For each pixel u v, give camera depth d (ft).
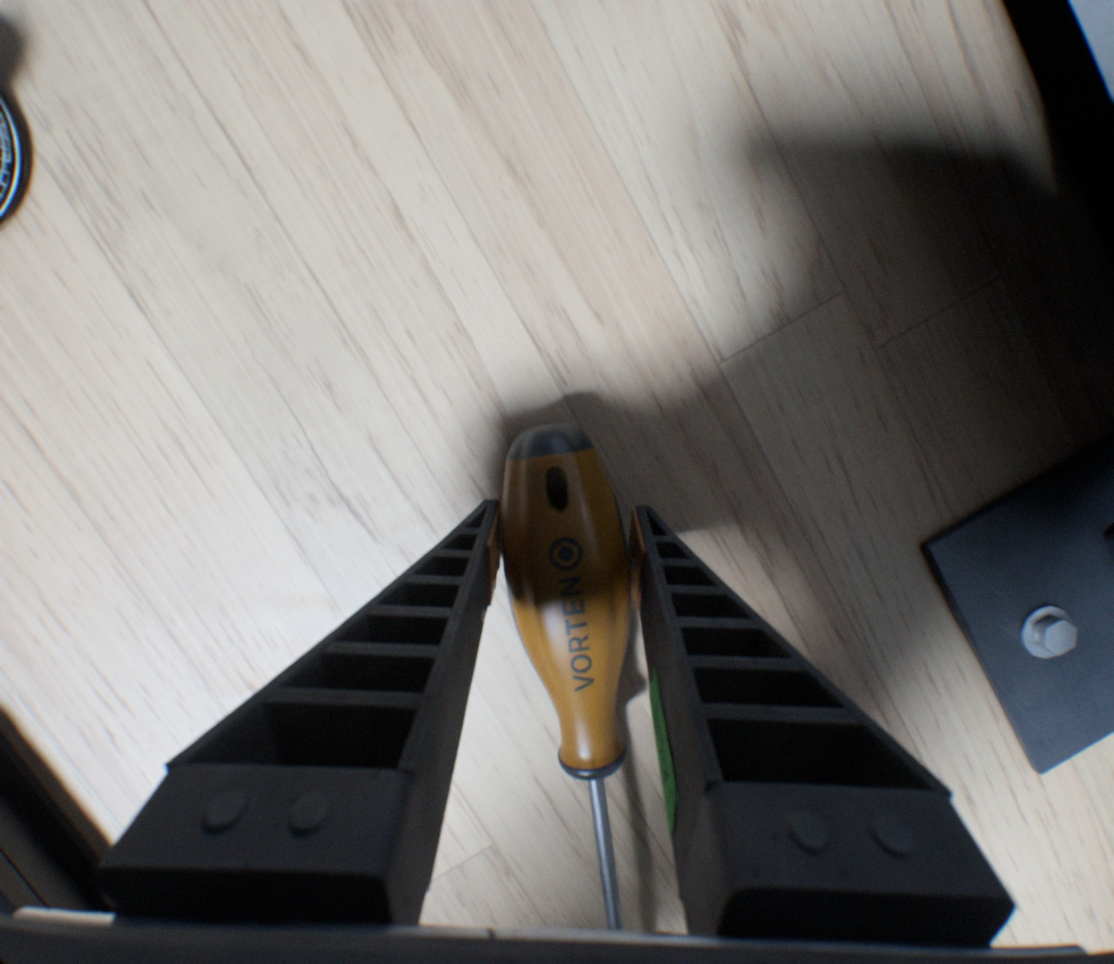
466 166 0.482
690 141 0.493
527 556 0.425
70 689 0.506
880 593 0.552
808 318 0.518
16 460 0.482
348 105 0.471
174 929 0.171
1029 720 0.565
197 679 0.513
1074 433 0.548
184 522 0.498
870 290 0.519
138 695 0.511
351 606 0.516
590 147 0.488
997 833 0.590
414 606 0.369
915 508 0.545
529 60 0.477
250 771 0.225
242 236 0.476
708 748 0.243
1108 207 0.823
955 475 0.544
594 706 0.449
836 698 0.276
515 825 0.551
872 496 0.541
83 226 0.467
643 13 0.479
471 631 0.362
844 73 0.497
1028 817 0.590
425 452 0.506
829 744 0.269
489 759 0.542
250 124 0.467
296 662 0.284
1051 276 0.530
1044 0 0.904
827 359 0.523
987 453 0.544
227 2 0.457
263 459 0.497
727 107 0.493
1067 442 0.549
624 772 0.553
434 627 0.331
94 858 0.520
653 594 0.376
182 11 0.455
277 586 0.509
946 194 0.514
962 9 0.498
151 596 0.502
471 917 0.558
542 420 0.510
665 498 0.526
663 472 0.523
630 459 0.520
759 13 0.486
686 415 0.519
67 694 0.506
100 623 0.502
